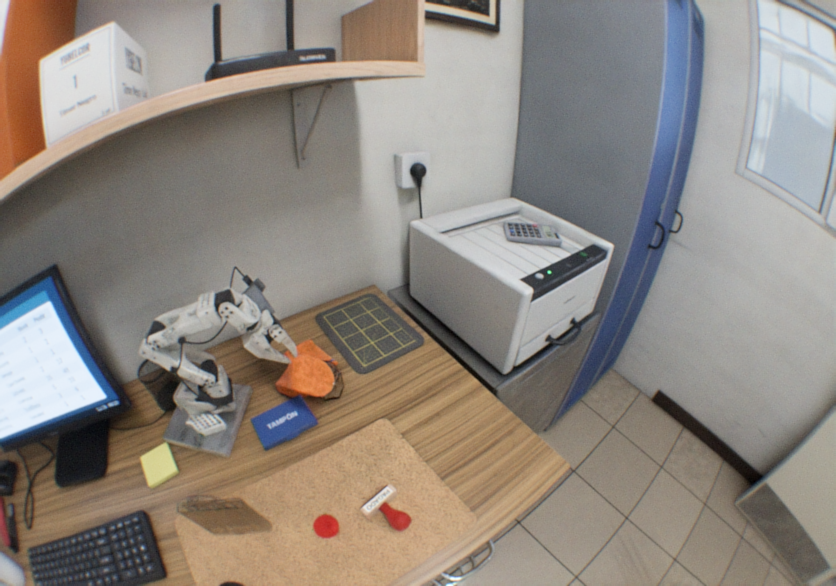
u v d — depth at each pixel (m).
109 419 0.492
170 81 0.386
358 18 0.453
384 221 0.854
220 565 0.326
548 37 0.683
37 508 0.239
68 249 0.390
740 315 0.908
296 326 0.787
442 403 0.615
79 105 0.169
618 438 1.266
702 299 1.064
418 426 0.574
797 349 0.661
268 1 0.397
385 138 0.727
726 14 0.430
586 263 0.695
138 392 0.577
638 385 1.484
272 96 0.528
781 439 0.726
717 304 1.002
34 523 0.204
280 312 0.805
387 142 0.736
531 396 0.860
